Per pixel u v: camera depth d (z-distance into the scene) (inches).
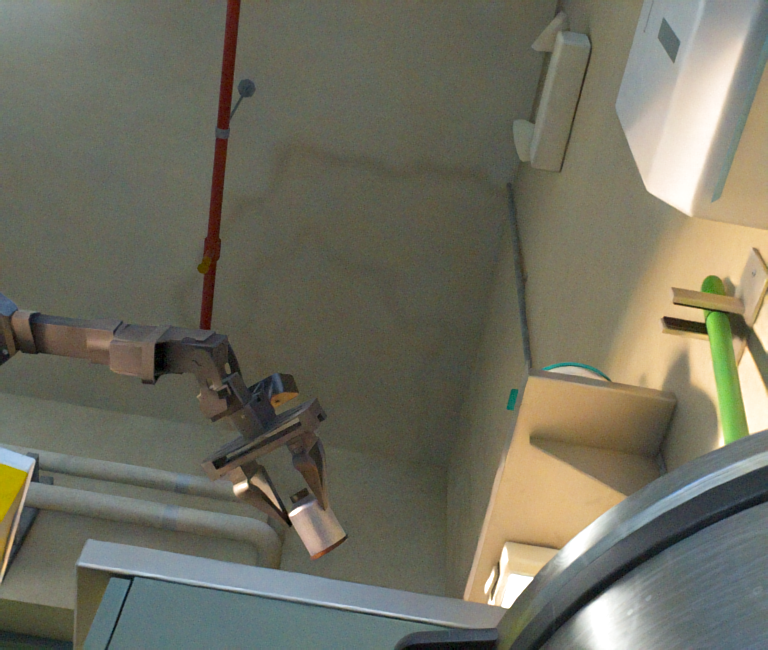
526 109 127.05
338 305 141.43
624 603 9.43
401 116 128.35
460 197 132.99
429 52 124.41
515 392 60.25
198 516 124.03
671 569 9.27
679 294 45.73
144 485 129.59
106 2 123.74
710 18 41.87
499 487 56.47
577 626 9.79
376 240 136.51
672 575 9.21
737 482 9.45
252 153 131.74
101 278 141.50
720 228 51.41
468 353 143.86
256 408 47.47
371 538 137.66
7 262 141.14
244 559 130.70
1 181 135.51
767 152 42.70
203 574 37.32
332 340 144.09
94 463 129.37
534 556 57.30
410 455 152.62
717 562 8.97
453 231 135.28
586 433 54.49
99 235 138.43
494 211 133.64
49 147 132.89
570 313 83.90
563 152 98.43
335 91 127.32
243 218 136.08
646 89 48.80
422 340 143.29
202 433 150.76
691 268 54.90
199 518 123.90
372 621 36.81
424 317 141.56
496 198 132.78
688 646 8.53
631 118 50.83
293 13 123.12
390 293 140.11
